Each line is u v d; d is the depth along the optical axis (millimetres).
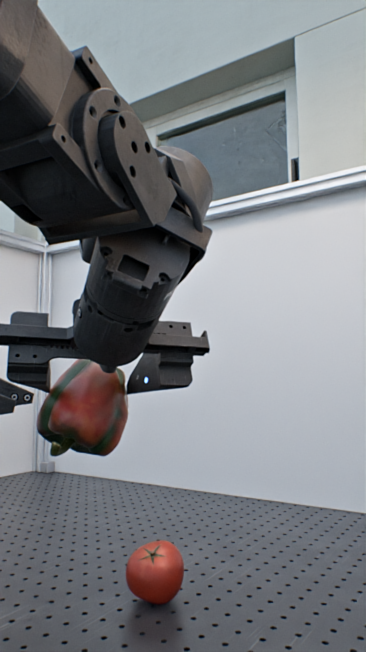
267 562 637
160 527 795
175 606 513
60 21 1605
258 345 1015
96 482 1160
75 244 1305
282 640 444
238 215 1070
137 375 439
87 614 497
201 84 1313
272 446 978
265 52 1188
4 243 1281
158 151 308
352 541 718
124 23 1442
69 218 260
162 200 267
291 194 973
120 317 307
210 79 1292
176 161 310
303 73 1113
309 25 1116
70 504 951
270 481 973
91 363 438
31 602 525
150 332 341
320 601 522
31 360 351
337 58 1072
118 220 267
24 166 239
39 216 259
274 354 993
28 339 362
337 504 898
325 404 927
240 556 659
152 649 431
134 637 451
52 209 252
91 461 1242
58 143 208
